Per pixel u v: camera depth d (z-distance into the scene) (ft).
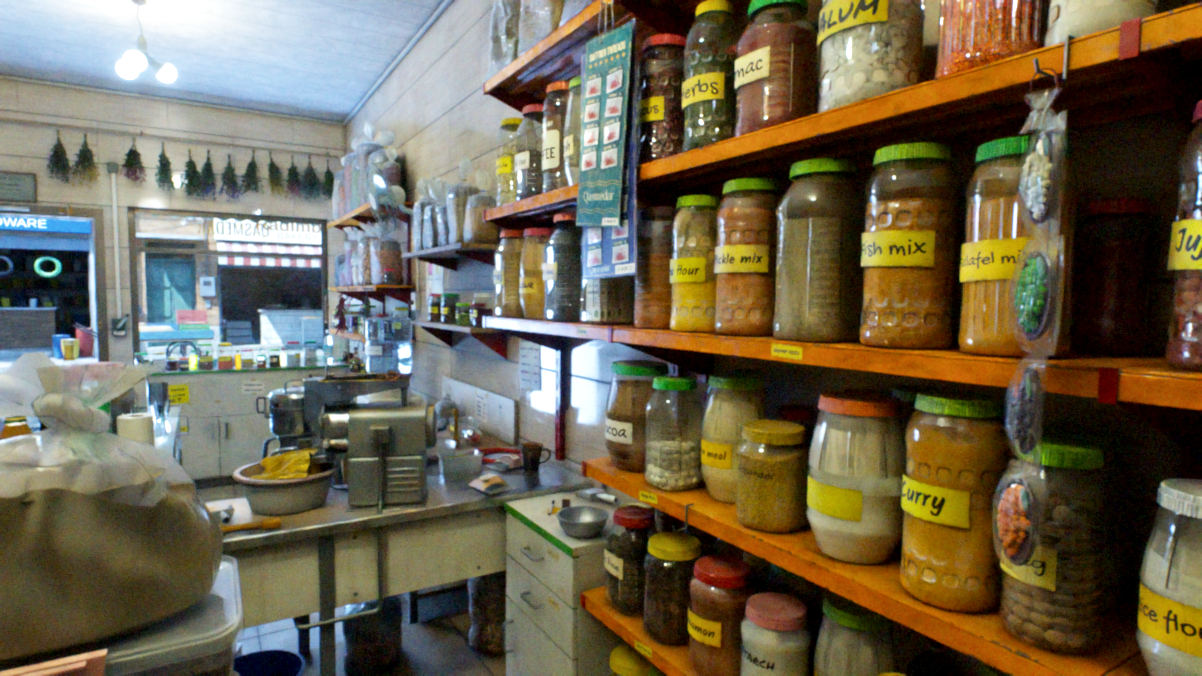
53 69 15.265
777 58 3.857
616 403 5.367
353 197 15.383
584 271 5.534
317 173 19.442
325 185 19.110
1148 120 3.112
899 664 4.318
